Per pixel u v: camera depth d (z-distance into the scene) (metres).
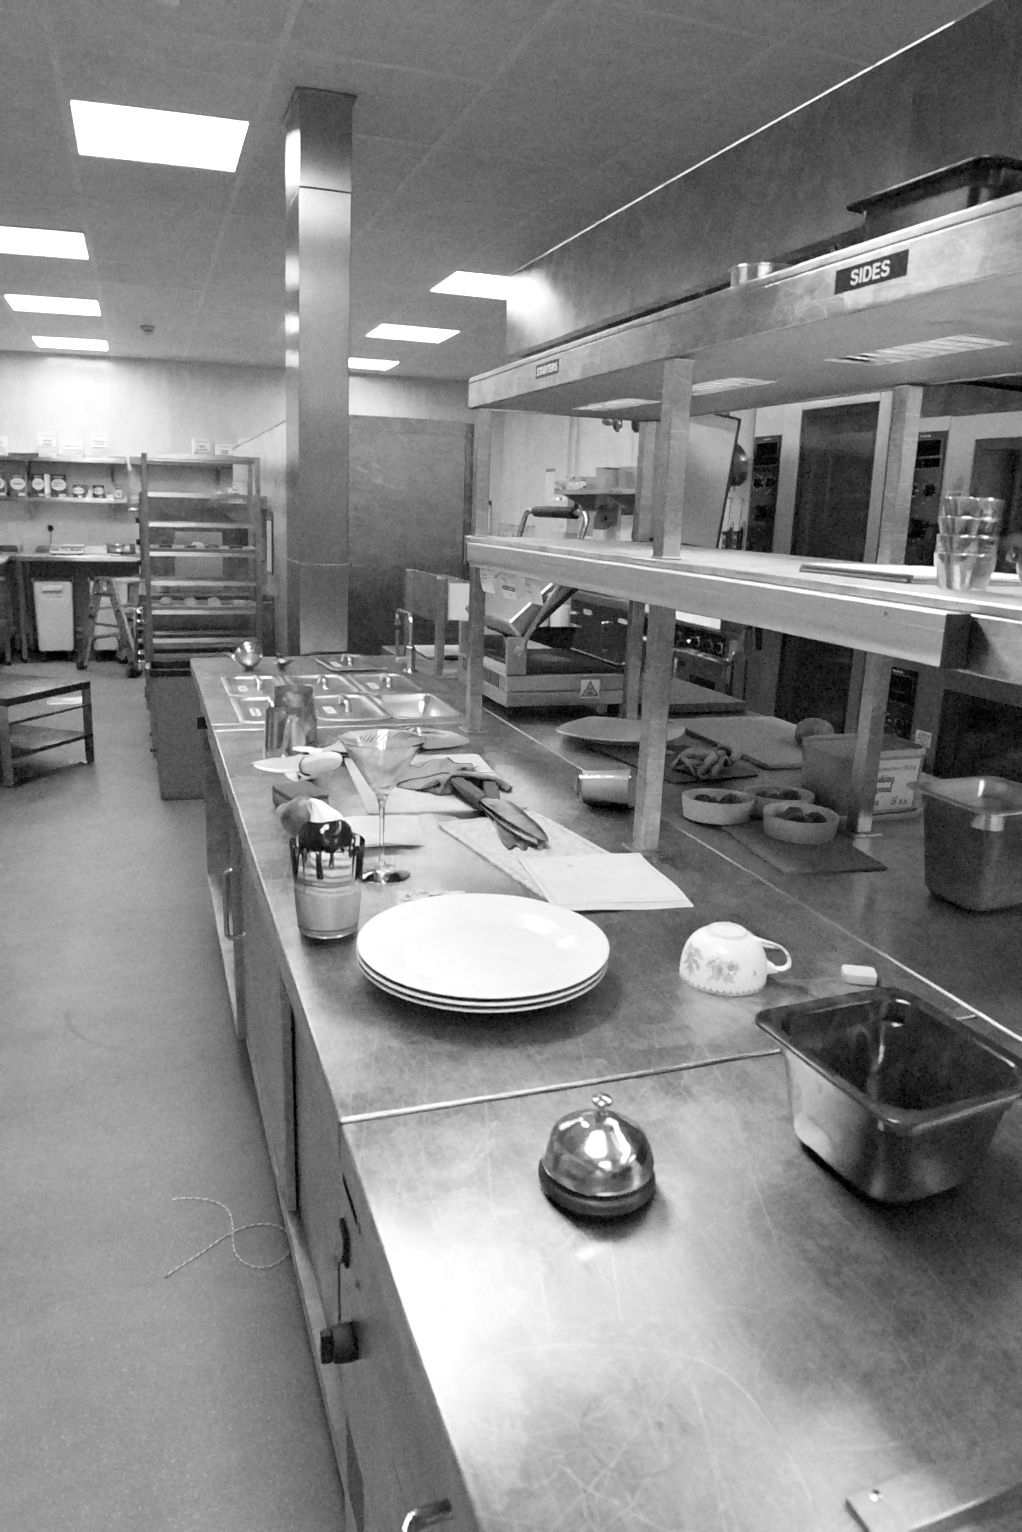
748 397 1.771
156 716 4.696
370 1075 0.898
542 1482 0.516
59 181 3.885
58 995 2.888
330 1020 0.991
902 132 2.554
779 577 1.137
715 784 1.932
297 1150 1.740
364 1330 0.927
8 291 6.040
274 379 9.320
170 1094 2.431
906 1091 0.849
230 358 8.809
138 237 4.740
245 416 9.314
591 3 2.386
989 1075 0.777
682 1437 0.545
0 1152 2.173
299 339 3.127
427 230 4.512
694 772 1.976
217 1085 2.480
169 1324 1.734
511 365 1.909
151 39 2.635
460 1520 0.520
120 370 8.872
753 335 1.162
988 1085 0.775
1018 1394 0.575
